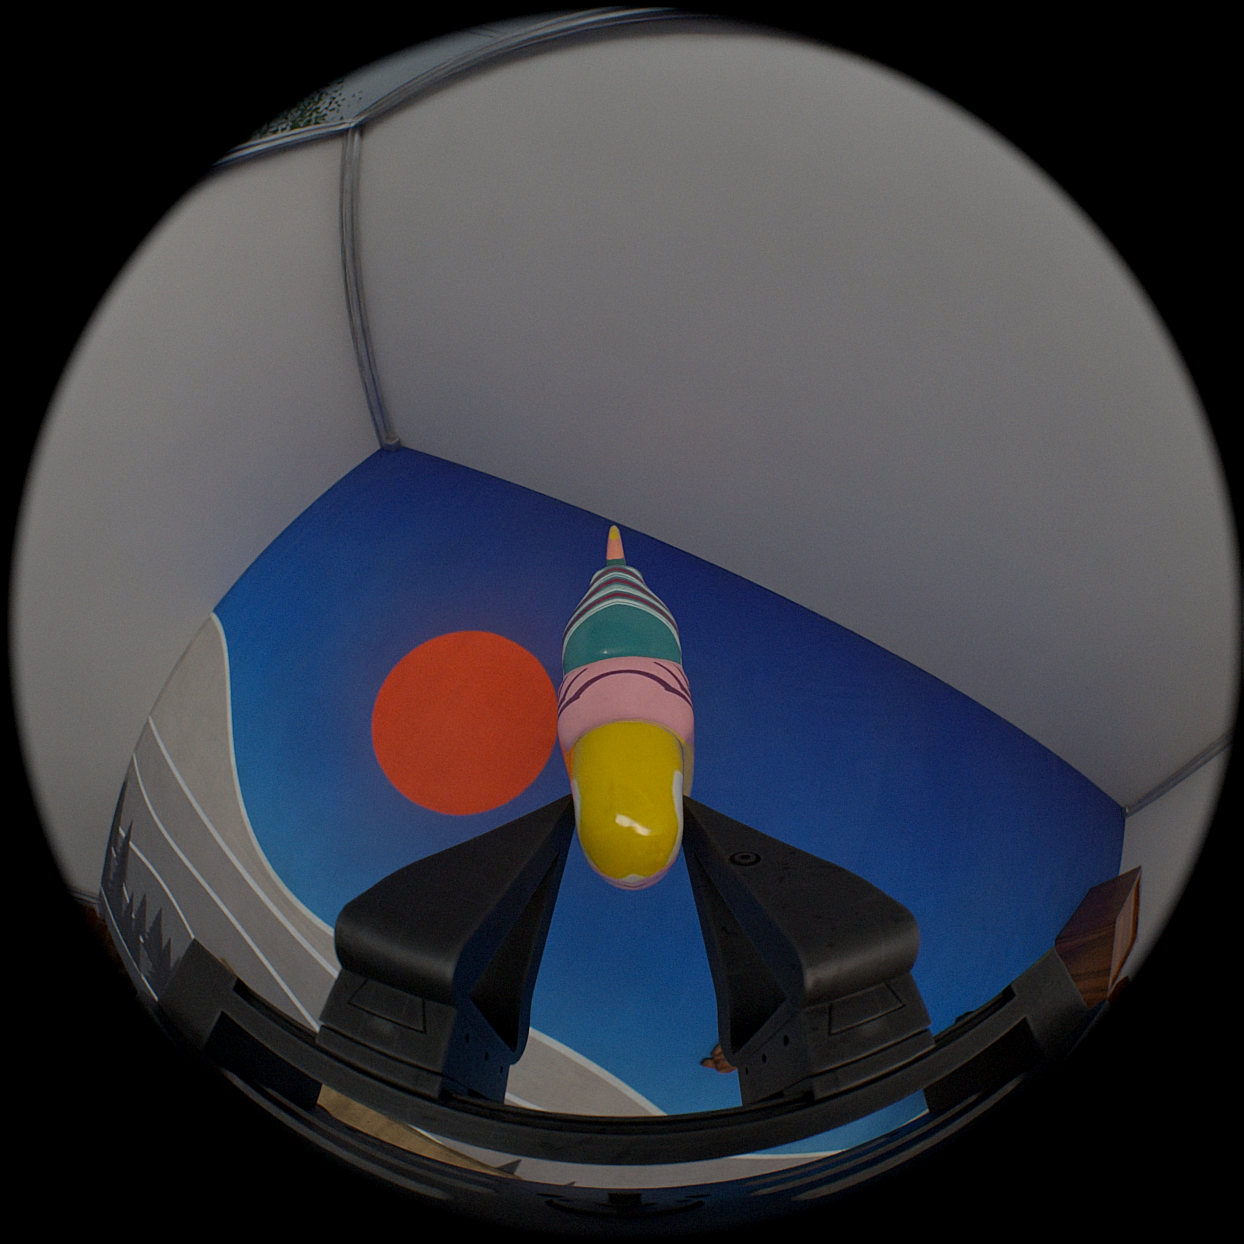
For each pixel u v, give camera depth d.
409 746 0.323
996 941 0.208
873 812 0.313
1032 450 0.182
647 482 0.420
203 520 0.313
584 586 0.431
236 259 0.133
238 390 0.277
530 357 0.360
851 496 0.317
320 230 0.214
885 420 0.252
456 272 0.298
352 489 0.508
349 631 0.380
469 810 0.300
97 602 0.149
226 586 0.388
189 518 0.288
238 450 0.325
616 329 0.302
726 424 0.329
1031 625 0.275
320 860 0.251
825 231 0.161
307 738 0.311
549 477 0.481
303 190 0.128
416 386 0.455
